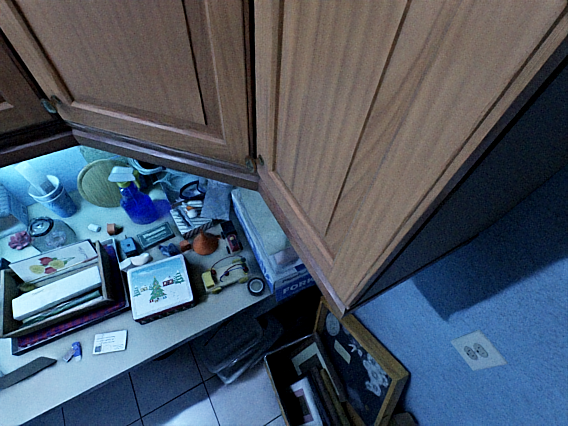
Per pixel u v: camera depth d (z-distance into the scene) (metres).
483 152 0.189
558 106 0.186
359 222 0.317
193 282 0.988
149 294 0.902
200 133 0.545
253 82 0.436
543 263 0.497
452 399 0.879
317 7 0.248
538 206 0.470
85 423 1.432
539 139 0.227
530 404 0.634
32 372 0.822
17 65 0.522
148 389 1.518
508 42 0.140
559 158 0.343
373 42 0.211
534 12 0.128
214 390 1.531
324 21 0.247
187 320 0.925
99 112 0.568
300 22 0.275
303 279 0.944
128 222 1.093
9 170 0.979
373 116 0.244
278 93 0.384
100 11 0.402
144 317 0.868
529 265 0.520
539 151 0.260
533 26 0.130
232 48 0.391
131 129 0.581
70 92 0.558
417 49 0.191
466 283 0.661
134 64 0.456
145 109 0.528
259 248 0.934
